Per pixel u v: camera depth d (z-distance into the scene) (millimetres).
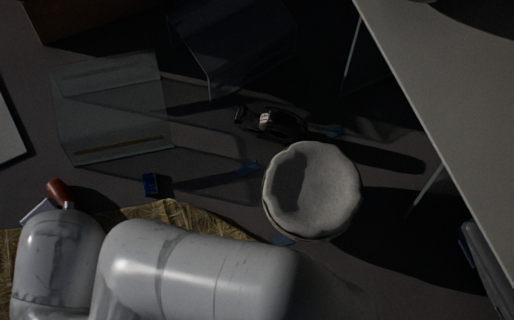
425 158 1201
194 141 1209
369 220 1174
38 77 1239
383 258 1158
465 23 966
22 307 743
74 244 737
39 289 737
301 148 1096
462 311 1136
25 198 1184
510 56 953
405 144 1208
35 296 739
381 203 1181
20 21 1267
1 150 1200
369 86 1235
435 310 1136
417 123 1217
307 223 1070
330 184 1094
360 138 1210
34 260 734
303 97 1230
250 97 1230
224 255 654
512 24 966
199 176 1193
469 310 1136
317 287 635
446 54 954
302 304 623
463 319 1133
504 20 967
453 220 1174
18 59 1248
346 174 1089
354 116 1221
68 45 1255
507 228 893
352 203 1074
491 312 1135
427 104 936
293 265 632
